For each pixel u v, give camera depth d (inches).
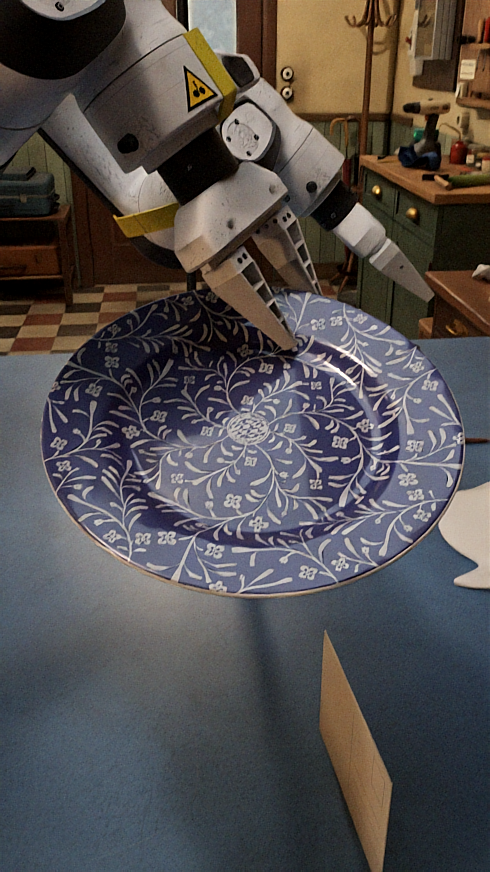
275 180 22.51
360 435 20.40
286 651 29.52
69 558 34.93
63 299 182.49
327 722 24.99
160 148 20.21
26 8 15.90
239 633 30.43
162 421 20.53
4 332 161.25
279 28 172.02
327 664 24.34
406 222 121.20
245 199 21.28
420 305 117.35
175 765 24.82
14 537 36.44
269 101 30.71
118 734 25.95
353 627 30.74
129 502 18.19
